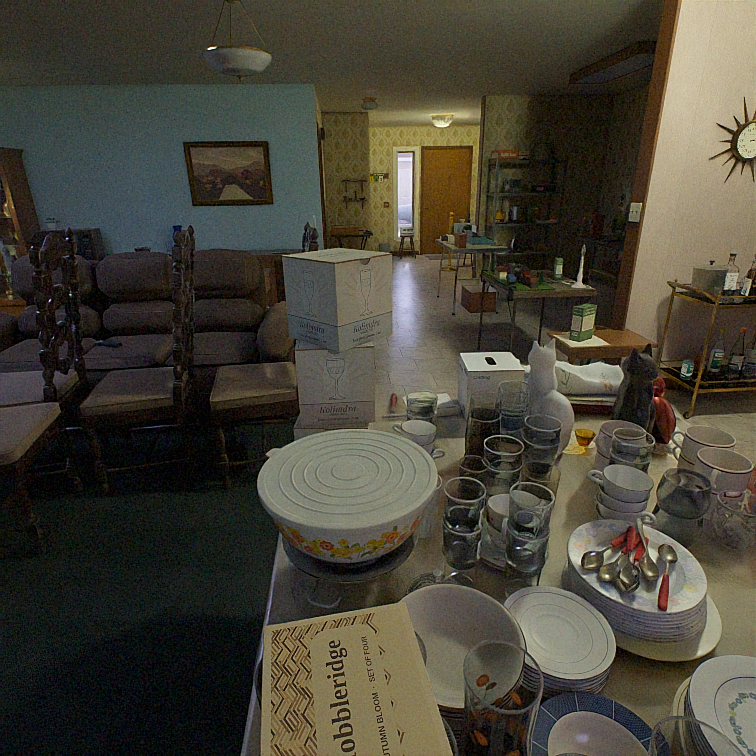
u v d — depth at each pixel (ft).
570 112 20.664
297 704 1.221
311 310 3.220
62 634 5.452
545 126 20.788
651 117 9.517
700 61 9.051
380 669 1.305
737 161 9.726
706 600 2.574
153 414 7.647
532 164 21.307
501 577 2.838
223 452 7.807
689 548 3.035
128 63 14.061
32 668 5.070
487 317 17.906
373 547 2.248
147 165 17.871
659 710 2.113
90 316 10.876
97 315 10.975
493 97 20.227
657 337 11.047
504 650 1.956
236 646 5.273
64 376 8.464
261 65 9.493
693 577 2.492
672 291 10.403
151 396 7.605
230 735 4.419
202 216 18.656
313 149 18.107
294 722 1.180
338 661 1.329
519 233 22.357
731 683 1.924
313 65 14.683
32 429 6.671
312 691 1.252
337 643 1.382
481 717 1.706
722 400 10.894
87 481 8.288
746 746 1.723
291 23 10.841
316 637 1.401
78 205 18.180
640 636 2.363
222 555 6.577
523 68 15.558
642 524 2.850
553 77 16.993
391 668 1.308
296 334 3.410
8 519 7.373
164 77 15.928
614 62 13.884
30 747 4.352
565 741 1.941
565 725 1.958
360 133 24.691
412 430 3.921
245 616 5.638
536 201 21.895
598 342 9.862
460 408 4.819
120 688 4.851
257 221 18.877
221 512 7.446
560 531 3.202
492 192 21.248
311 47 12.759
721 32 8.903
